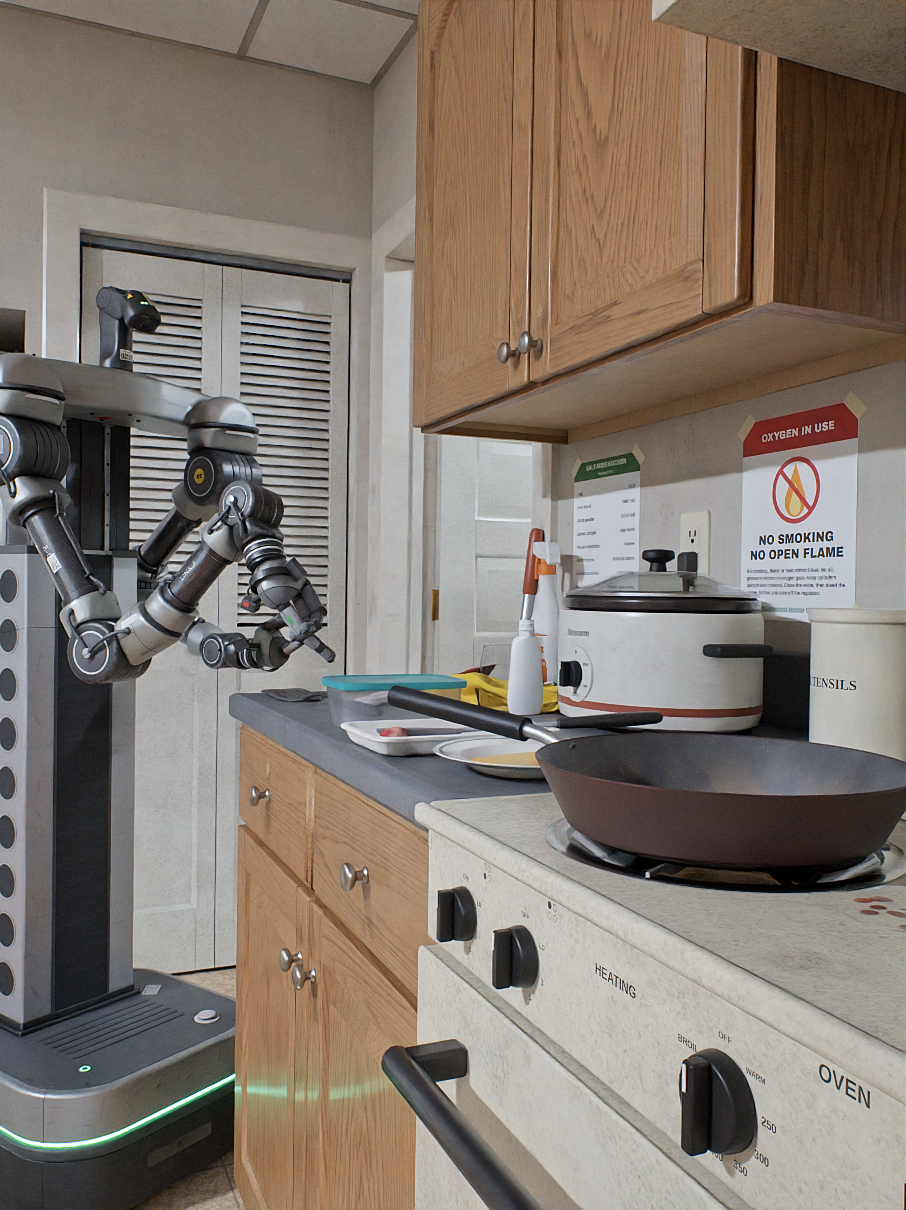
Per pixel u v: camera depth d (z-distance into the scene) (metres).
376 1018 1.036
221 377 2.841
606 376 1.429
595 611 1.256
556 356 1.311
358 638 2.968
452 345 1.625
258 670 2.898
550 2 1.334
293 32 2.680
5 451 1.628
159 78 2.730
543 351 1.343
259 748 1.531
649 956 0.522
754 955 0.487
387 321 2.852
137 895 2.781
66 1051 1.801
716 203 1.015
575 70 1.275
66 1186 1.650
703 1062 0.475
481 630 2.952
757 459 1.427
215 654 2.005
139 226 2.703
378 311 2.872
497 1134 0.690
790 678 1.335
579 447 1.878
